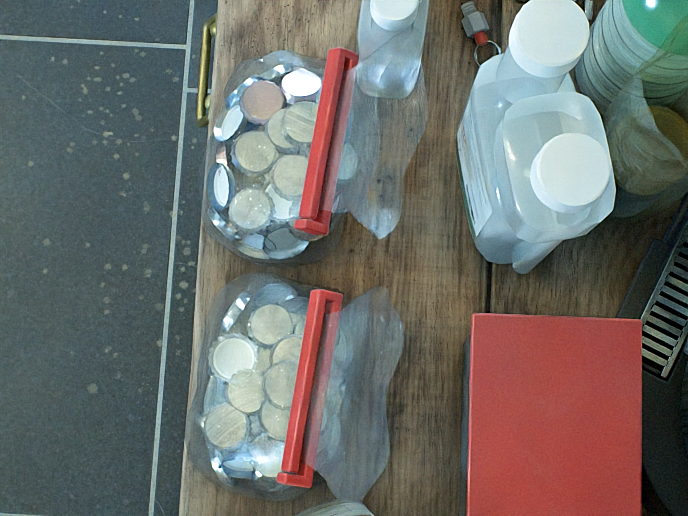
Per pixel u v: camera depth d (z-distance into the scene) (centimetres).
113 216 159.7
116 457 154.9
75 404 155.9
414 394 79.5
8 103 162.0
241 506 78.4
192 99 162.1
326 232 72.8
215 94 82.6
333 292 71.5
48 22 163.7
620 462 67.9
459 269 80.8
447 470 78.8
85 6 164.1
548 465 67.9
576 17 59.9
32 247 159.0
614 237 81.1
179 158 160.9
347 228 81.2
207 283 80.6
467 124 73.1
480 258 80.9
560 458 68.0
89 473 154.6
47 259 158.8
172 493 154.2
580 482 67.8
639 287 76.8
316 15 83.4
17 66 162.8
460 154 78.3
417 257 80.9
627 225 81.2
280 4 83.6
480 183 71.7
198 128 161.5
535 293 80.5
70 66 162.8
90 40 163.4
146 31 163.5
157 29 163.5
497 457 68.0
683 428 73.1
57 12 163.9
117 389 156.2
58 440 155.2
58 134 161.4
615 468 67.9
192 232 159.3
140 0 164.2
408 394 79.5
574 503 67.6
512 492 67.7
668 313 75.3
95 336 157.3
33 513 153.9
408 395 79.5
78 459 154.9
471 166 74.2
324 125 72.9
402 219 81.3
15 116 161.7
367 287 80.6
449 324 80.2
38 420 155.6
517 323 69.1
